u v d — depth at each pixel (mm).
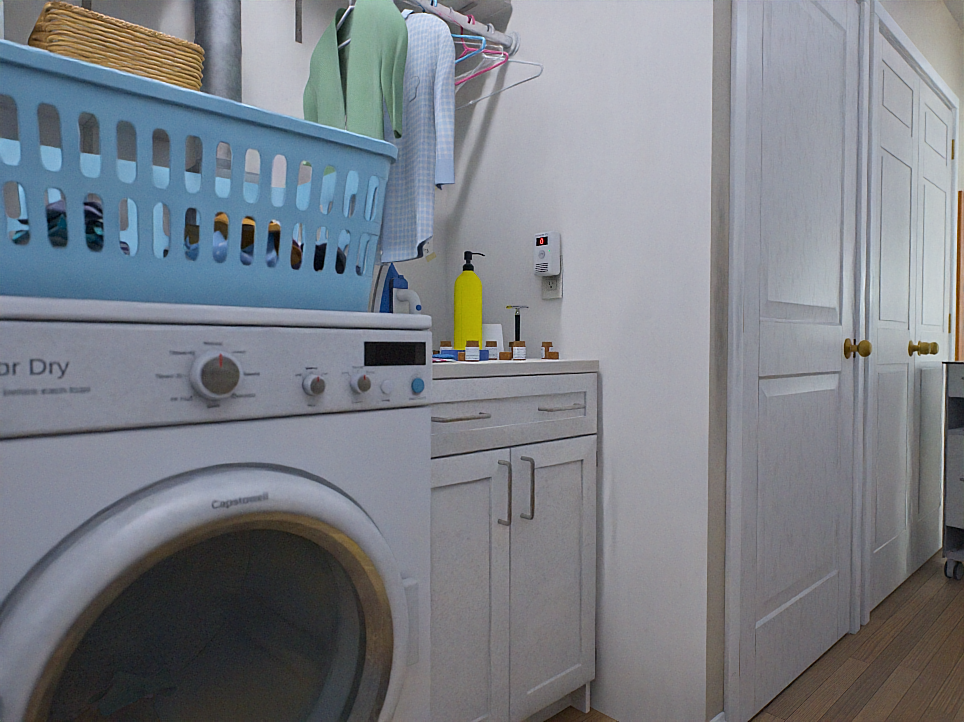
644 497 1528
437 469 1251
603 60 1599
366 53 1410
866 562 2137
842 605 2026
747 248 1522
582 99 1648
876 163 2136
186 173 1179
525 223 1800
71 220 735
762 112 1579
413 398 1017
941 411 2909
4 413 659
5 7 1267
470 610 1328
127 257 779
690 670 1445
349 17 1504
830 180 1893
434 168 1437
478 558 1341
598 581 1629
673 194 1462
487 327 1671
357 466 956
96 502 722
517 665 1417
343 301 990
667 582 1485
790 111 1685
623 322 1565
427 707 1056
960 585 2504
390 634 938
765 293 1603
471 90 1957
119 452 737
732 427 1454
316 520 850
